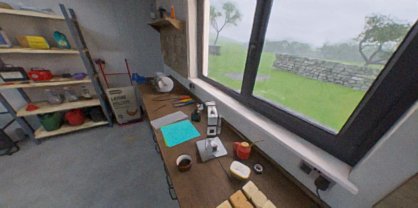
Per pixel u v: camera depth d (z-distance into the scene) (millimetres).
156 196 1351
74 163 1606
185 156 740
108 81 2278
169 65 2261
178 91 1714
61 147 1803
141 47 2339
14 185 1335
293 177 691
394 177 409
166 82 1538
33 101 1876
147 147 1928
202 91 1430
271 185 663
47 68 1818
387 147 408
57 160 1623
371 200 467
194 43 1467
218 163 756
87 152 1765
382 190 438
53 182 1391
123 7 1988
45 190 1317
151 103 1352
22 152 1684
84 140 1950
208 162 757
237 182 662
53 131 1880
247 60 841
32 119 1948
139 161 1706
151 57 2500
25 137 1909
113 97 2074
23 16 1540
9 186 1323
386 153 412
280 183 677
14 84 1494
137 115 2421
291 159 699
